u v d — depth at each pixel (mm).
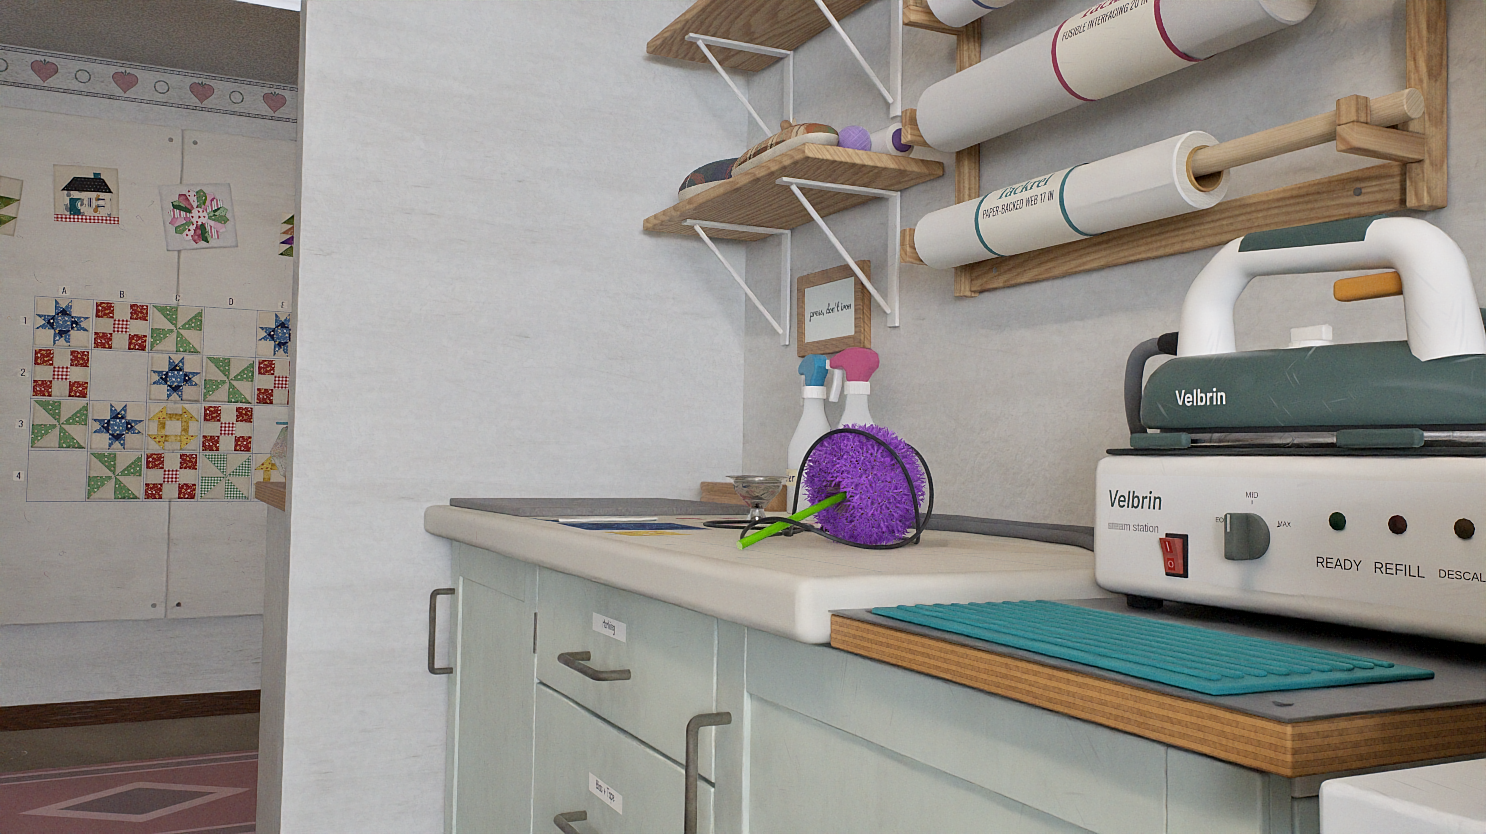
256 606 4520
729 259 2170
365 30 1908
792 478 1766
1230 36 1091
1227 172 1142
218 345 4493
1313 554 695
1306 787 521
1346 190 1061
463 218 1965
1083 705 580
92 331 4318
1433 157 987
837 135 1583
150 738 4104
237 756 3854
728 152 2176
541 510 1581
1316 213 1087
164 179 4434
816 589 798
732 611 885
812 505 1094
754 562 914
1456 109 993
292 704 1830
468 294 1965
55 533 4249
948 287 1619
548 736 1409
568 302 2037
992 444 1523
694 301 2138
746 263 2180
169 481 4406
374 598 1886
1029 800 644
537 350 2012
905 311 1710
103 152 4352
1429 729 511
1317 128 1005
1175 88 1268
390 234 1915
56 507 4252
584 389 2045
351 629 1870
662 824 1093
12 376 4208
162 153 4434
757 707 945
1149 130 1299
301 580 1841
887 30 1778
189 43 4210
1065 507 1398
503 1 2006
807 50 1998
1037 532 1225
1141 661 572
